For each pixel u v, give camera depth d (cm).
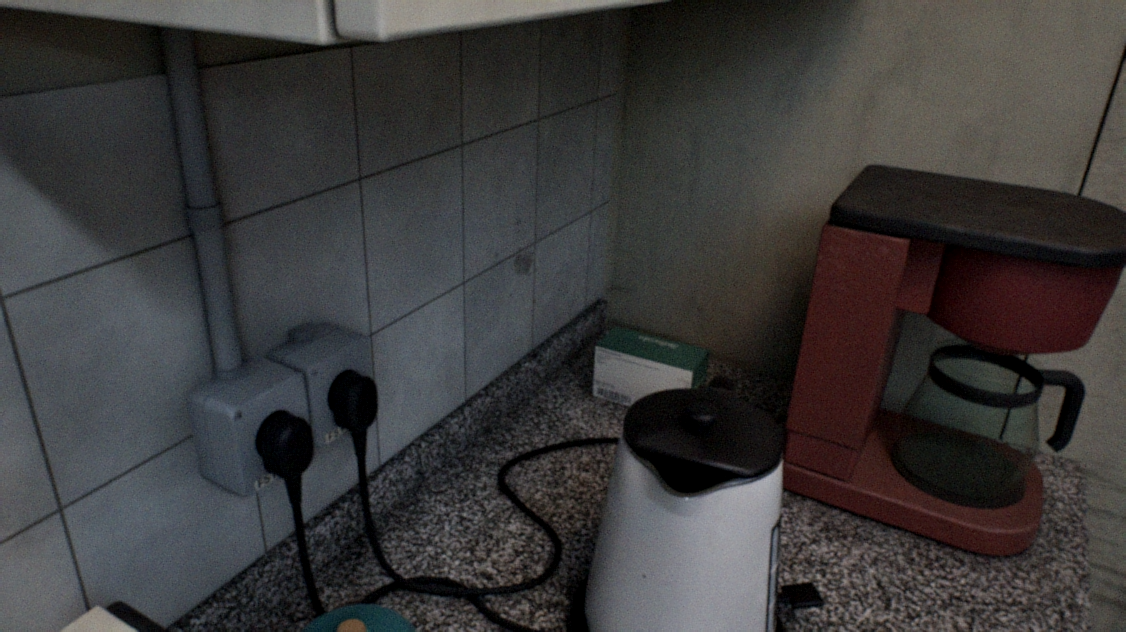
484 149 84.9
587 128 104.2
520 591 74.4
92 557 55.5
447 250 83.5
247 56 57.6
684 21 105.9
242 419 57.9
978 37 89.9
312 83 62.3
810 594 69.3
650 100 112.2
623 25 107.9
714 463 56.3
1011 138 91.7
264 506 69.0
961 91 92.6
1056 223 71.2
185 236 55.7
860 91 98.0
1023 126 90.7
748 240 112.1
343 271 70.5
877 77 96.5
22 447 49.3
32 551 51.5
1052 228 69.9
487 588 72.8
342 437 75.9
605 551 62.8
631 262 122.9
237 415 57.3
